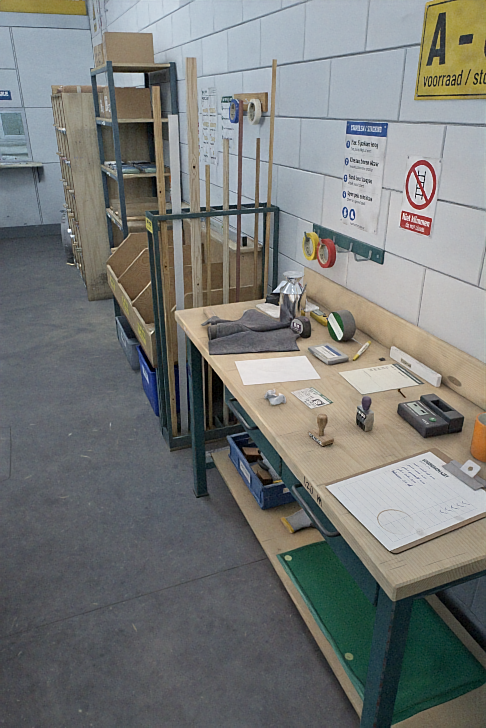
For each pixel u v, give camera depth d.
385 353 1.816
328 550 1.957
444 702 1.465
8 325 4.535
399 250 1.771
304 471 1.239
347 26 1.842
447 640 1.601
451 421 1.355
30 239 7.423
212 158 3.328
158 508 2.471
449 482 1.194
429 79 1.522
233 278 3.238
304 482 1.238
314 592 1.789
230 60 2.831
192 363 2.240
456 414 1.370
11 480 2.663
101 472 2.715
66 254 6.377
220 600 2.011
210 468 2.501
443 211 1.556
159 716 1.634
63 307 4.928
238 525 2.367
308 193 2.278
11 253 6.731
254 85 2.606
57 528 2.359
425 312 1.699
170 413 2.774
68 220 5.923
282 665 1.778
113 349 4.076
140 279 3.632
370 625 1.676
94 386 3.544
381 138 1.762
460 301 1.549
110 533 2.329
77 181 4.625
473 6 1.344
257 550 2.234
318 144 2.140
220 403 3.331
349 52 1.855
